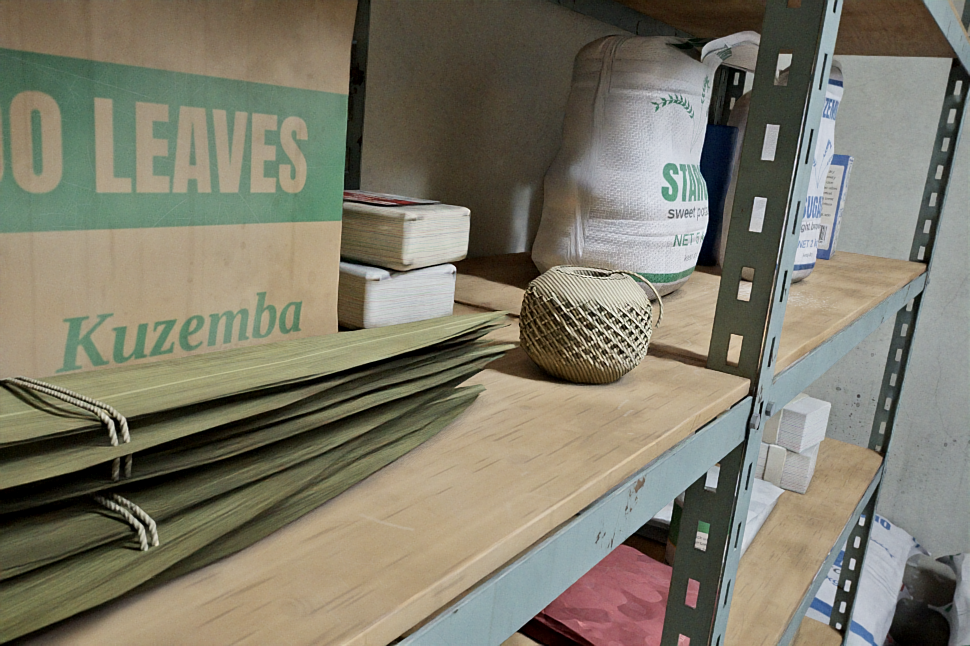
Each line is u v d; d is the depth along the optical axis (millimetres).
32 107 352
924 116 2168
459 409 440
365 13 737
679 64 757
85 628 236
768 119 545
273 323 490
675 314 783
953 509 2255
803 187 561
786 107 537
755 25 1276
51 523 249
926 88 2156
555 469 383
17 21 341
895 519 2346
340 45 484
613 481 394
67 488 247
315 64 473
